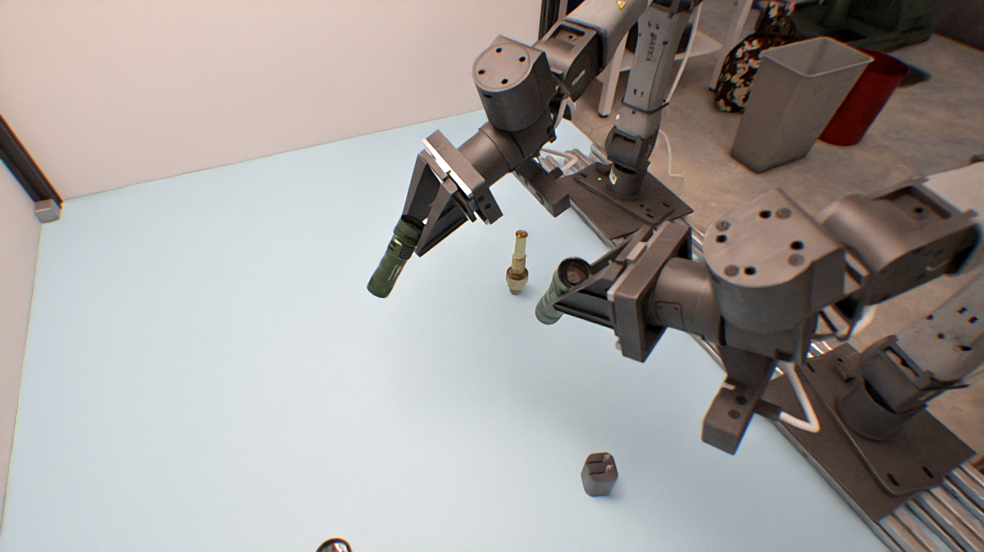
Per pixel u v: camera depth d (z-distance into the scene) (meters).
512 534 0.587
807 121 2.336
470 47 1.117
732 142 2.664
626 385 0.727
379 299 0.820
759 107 2.326
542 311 0.540
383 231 0.930
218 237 0.906
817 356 0.715
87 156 0.929
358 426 0.671
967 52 3.556
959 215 0.323
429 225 0.565
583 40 0.553
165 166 1.001
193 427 0.663
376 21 0.994
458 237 0.926
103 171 0.957
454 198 0.562
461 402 0.700
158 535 0.575
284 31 0.934
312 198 0.988
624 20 0.578
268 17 0.908
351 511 0.599
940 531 0.594
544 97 0.523
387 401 0.697
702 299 0.373
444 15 1.045
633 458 0.654
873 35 3.448
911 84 3.188
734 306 0.319
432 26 1.049
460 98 1.191
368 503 0.606
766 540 0.592
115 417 0.669
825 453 0.628
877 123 2.846
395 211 0.969
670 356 0.763
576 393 0.715
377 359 0.743
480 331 0.783
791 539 0.594
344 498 0.609
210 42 0.895
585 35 0.556
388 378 0.722
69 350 0.736
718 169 2.493
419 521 0.594
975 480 0.621
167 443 0.647
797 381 0.410
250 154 1.060
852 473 0.612
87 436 0.650
